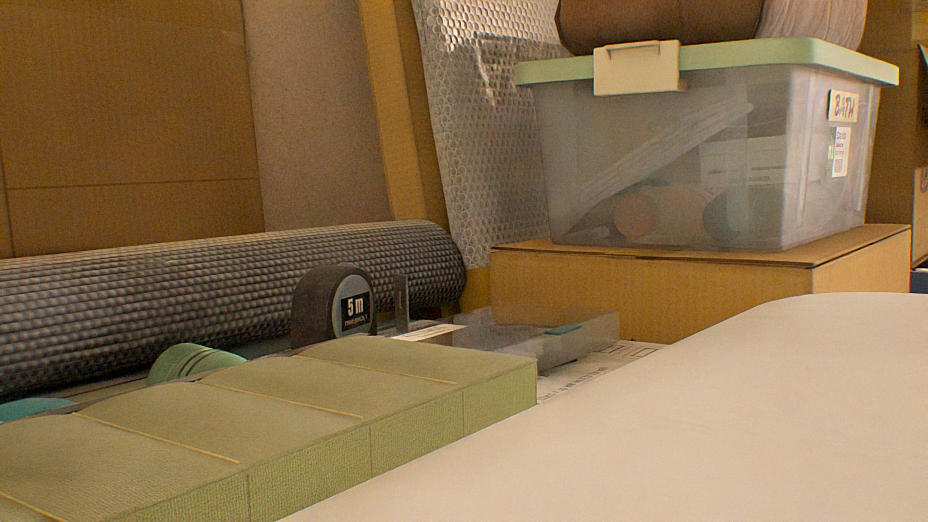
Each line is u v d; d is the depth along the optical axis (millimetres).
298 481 321
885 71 842
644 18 723
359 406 366
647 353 635
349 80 1044
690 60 684
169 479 287
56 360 554
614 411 160
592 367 597
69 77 737
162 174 805
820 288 652
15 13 703
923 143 998
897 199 973
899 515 111
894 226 910
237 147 876
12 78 699
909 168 962
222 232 856
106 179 760
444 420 391
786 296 649
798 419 152
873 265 793
